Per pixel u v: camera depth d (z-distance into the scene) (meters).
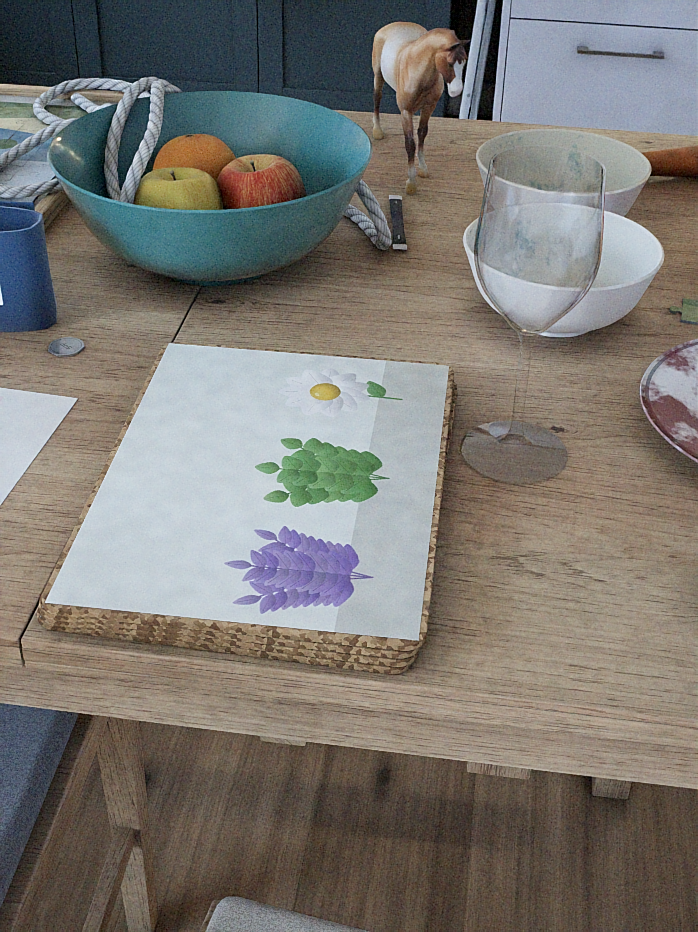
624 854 1.469
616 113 2.828
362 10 2.964
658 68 2.756
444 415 0.826
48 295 0.938
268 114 1.099
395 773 1.564
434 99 1.145
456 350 0.935
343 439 0.801
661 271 1.049
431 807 1.522
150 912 1.343
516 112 2.861
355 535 0.721
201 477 0.765
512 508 0.778
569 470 0.812
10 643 0.677
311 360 0.880
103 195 1.053
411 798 1.532
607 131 1.315
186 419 0.816
